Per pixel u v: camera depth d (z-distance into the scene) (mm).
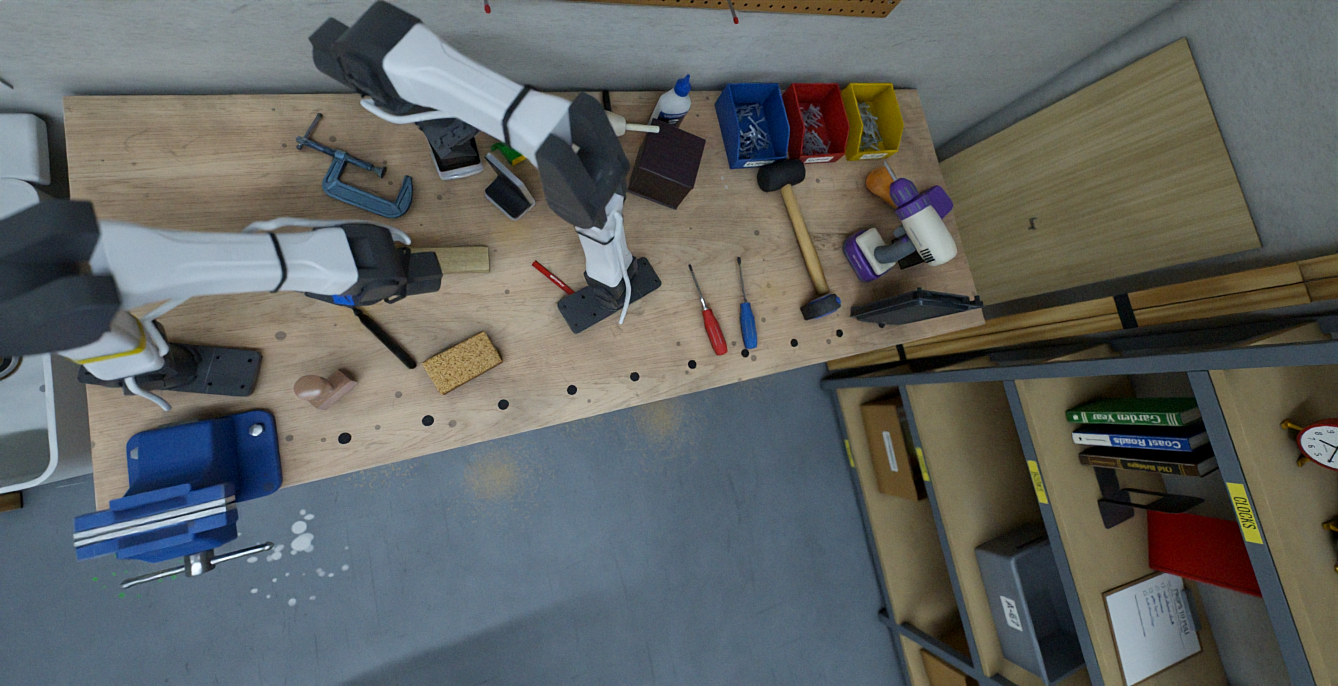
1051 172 1426
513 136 492
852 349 1077
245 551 658
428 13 738
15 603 1237
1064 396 1279
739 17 892
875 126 1193
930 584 1926
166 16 653
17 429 899
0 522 1254
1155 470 1106
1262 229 1099
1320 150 1005
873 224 1157
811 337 1050
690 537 1789
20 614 1236
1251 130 1089
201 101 778
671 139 905
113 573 1302
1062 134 1390
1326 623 850
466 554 1561
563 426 1720
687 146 913
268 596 1391
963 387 1666
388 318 806
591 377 891
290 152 804
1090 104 1325
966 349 1576
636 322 935
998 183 1555
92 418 672
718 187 1044
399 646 1465
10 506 1241
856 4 891
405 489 1540
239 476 699
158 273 398
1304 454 890
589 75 965
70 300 356
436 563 1531
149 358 562
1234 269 1151
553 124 477
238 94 797
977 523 1585
